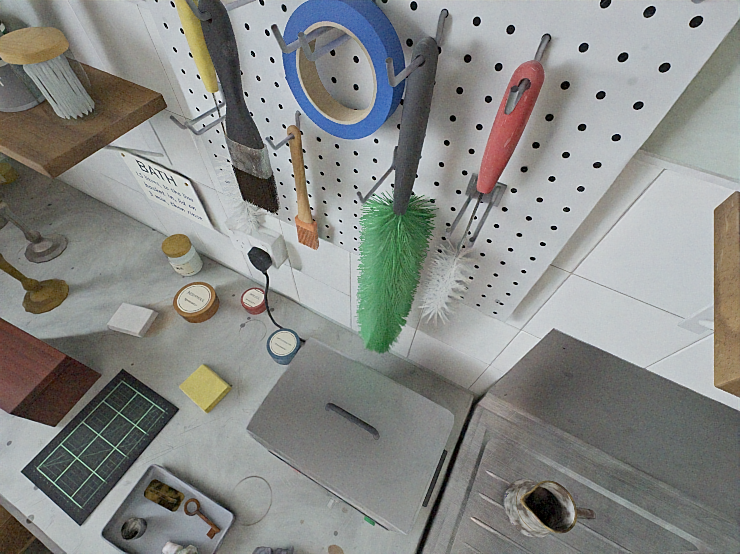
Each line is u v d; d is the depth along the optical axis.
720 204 0.286
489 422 0.770
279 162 0.494
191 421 0.754
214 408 0.770
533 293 0.466
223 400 0.780
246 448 0.728
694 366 0.423
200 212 0.762
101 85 0.551
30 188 1.124
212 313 0.884
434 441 0.556
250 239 0.690
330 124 0.348
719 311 0.233
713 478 0.571
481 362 0.668
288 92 0.395
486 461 0.733
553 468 0.729
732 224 0.260
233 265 0.938
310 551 0.638
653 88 0.239
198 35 0.361
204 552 0.630
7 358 0.697
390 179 0.416
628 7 0.217
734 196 0.273
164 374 0.808
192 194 0.717
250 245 0.711
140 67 0.522
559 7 0.233
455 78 0.297
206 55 0.378
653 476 0.662
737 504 0.592
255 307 0.870
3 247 0.993
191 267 0.928
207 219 0.771
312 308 0.886
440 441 0.556
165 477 0.692
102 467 0.700
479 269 0.454
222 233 0.823
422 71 0.268
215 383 0.777
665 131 0.273
